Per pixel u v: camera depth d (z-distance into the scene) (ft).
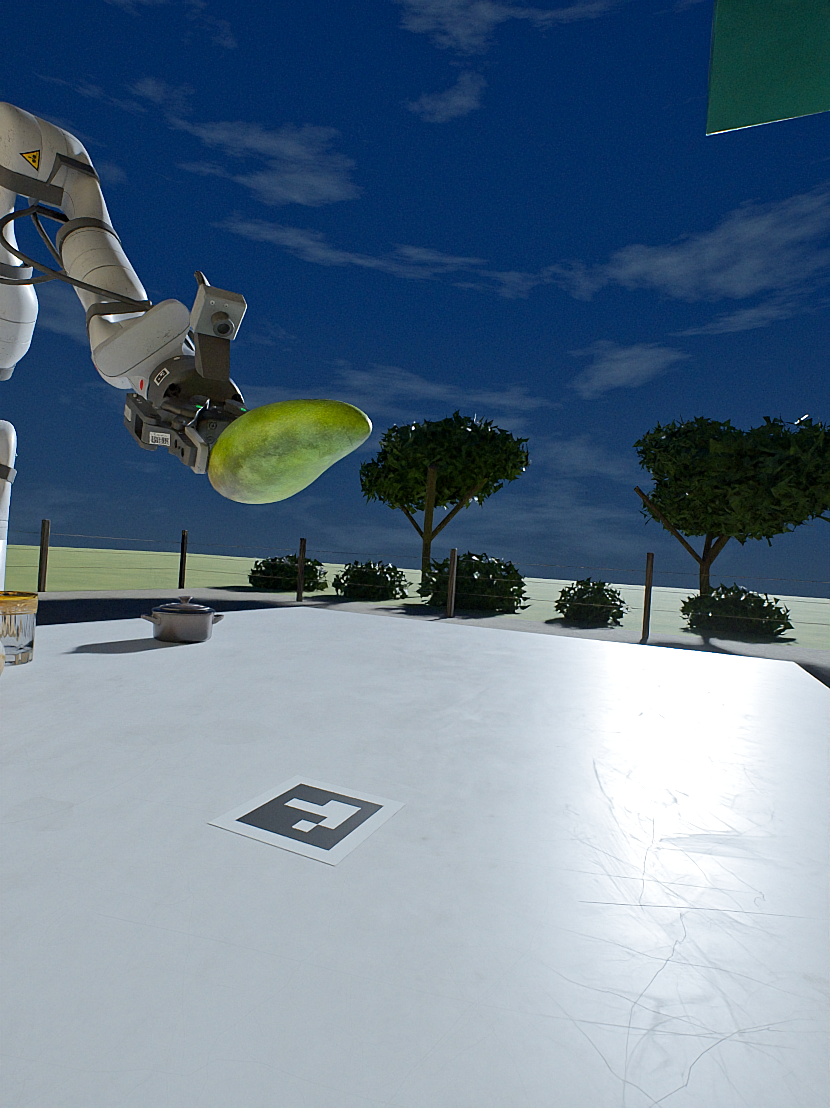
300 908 0.854
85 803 1.146
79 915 0.798
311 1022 0.642
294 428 1.090
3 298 2.351
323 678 2.475
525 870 1.004
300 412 1.092
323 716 1.892
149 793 1.215
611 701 2.378
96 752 1.429
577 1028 0.656
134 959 0.721
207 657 2.773
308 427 1.085
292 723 1.792
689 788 1.443
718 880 1.004
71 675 2.216
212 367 1.521
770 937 0.846
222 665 2.607
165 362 1.603
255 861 0.977
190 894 0.869
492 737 1.779
